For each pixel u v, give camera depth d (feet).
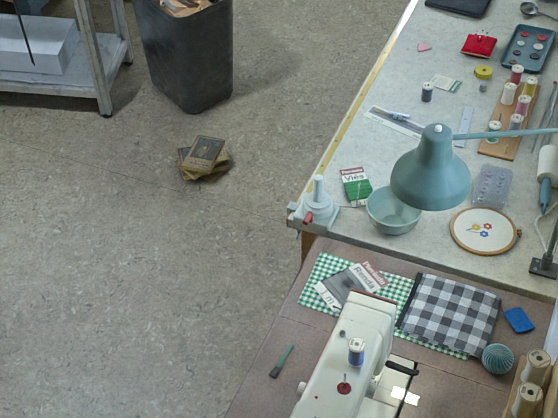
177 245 10.064
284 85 11.944
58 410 8.678
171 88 11.513
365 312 5.357
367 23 12.823
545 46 8.275
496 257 6.603
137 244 10.096
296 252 9.930
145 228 10.259
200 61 10.946
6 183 10.843
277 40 12.630
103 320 9.387
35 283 9.763
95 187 10.745
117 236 10.190
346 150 7.446
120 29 11.913
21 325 9.385
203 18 10.509
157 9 10.498
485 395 5.822
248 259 9.885
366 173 7.251
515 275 6.483
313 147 11.093
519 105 7.523
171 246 10.057
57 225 10.340
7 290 9.712
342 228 6.850
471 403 5.785
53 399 8.763
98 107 11.762
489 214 6.858
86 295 9.623
